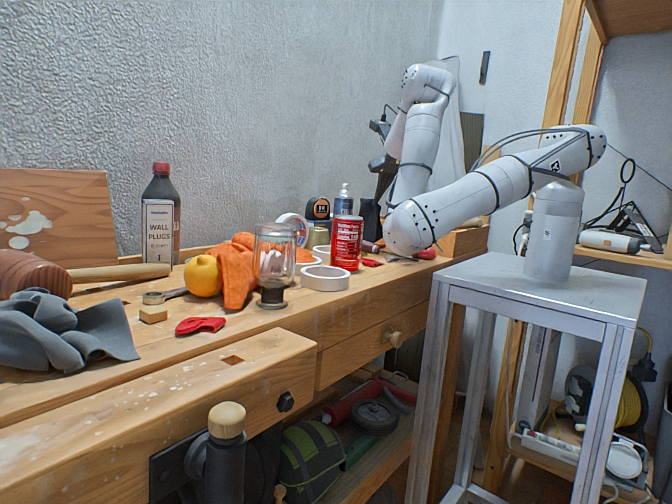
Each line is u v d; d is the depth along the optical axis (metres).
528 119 1.740
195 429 0.409
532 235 0.945
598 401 0.750
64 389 0.402
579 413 1.457
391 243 0.781
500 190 0.784
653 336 1.563
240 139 1.134
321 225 1.232
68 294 0.578
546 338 1.402
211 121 1.055
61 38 0.776
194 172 1.045
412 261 1.068
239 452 0.378
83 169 0.844
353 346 0.805
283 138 1.262
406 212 0.729
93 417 0.364
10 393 0.390
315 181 1.411
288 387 0.514
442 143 1.710
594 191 1.628
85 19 0.803
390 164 1.020
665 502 1.223
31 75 0.748
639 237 1.387
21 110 0.746
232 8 1.049
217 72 1.046
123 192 0.916
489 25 1.797
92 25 0.814
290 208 1.339
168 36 0.931
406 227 0.722
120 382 0.438
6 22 0.710
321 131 1.395
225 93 1.075
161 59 0.928
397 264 1.022
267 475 0.738
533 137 1.736
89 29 0.811
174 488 0.394
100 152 0.864
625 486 1.269
